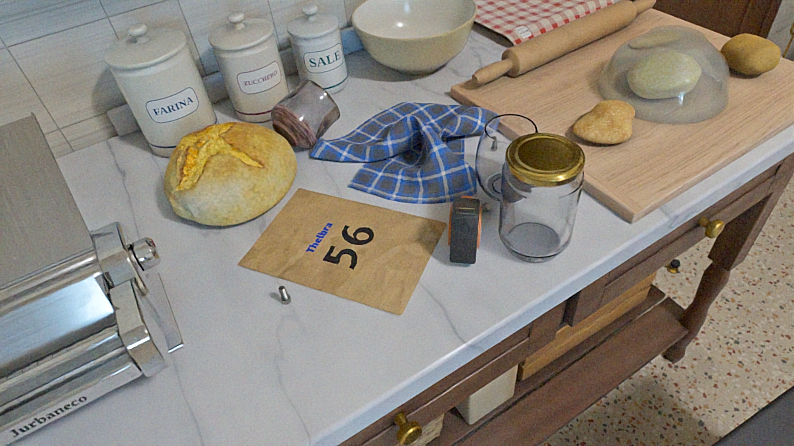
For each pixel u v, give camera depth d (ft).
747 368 4.602
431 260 2.134
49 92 2.747
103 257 1.683
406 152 2.661
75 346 1.566
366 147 2.584
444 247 2.180
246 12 3.064
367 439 2.034
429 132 2.393
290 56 3.279
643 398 4.492
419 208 2.362
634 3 3.284
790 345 4.722
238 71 2.737
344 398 1.733
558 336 3.898
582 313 2.482
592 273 2.074
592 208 2.270
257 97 2.853
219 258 2.242
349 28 3.409
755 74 2.804
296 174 2.528
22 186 1.755
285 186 2.391
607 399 4.514
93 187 2.680
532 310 1.964
